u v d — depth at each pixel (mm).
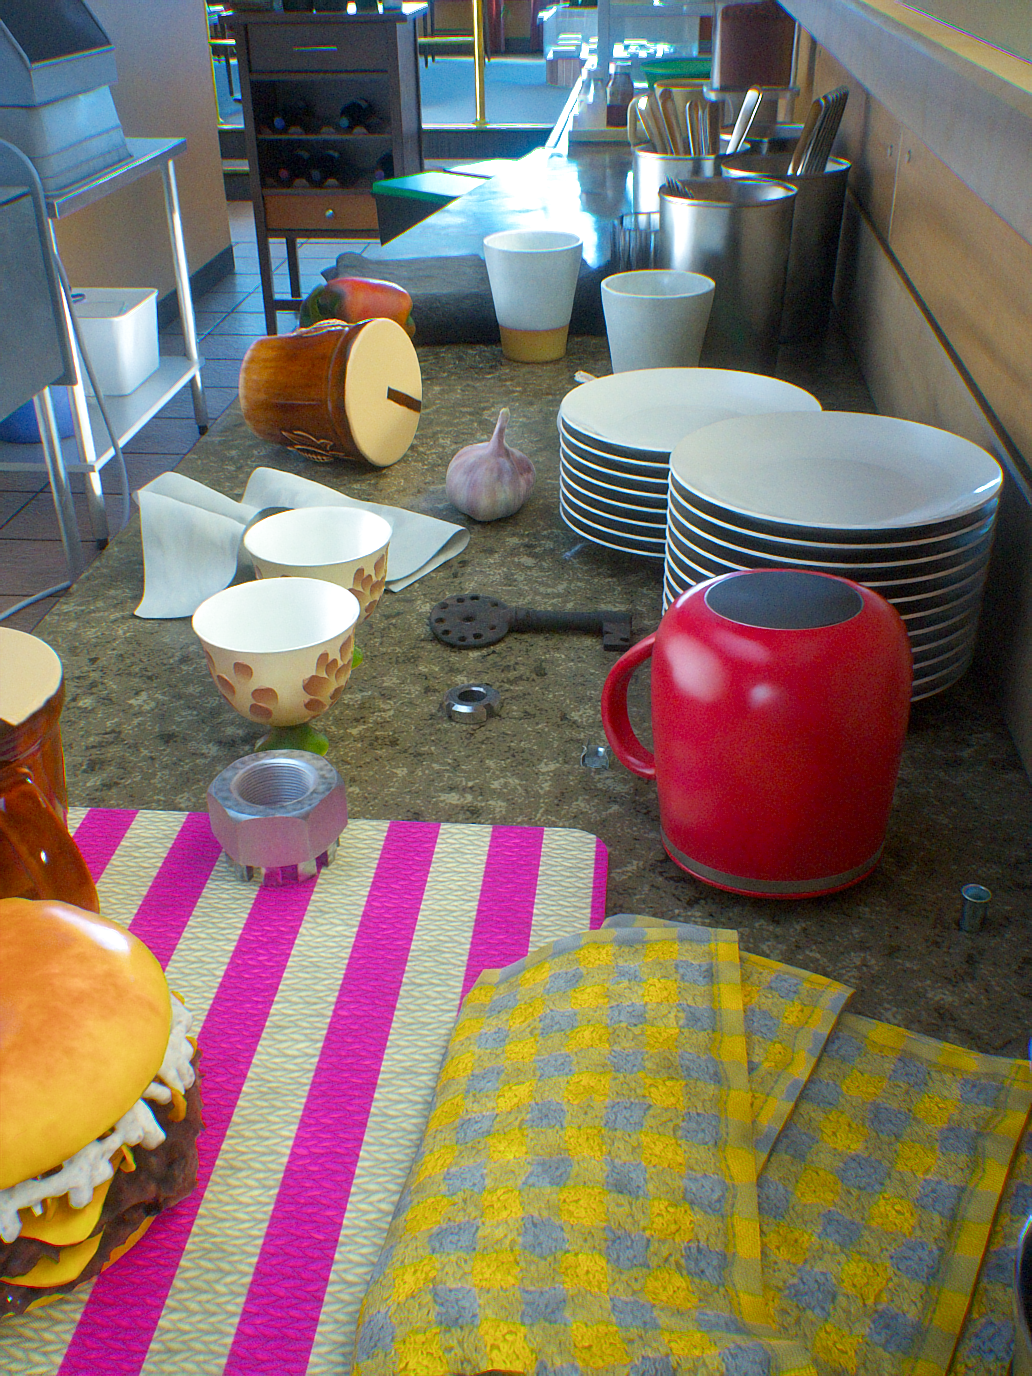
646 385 819
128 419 3441
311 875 523
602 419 780
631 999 422
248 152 4595
